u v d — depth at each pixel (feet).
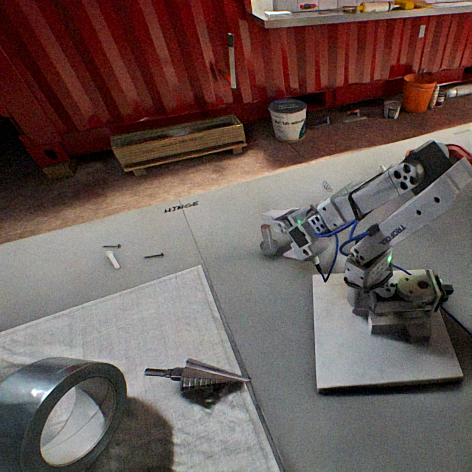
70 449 0.989
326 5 6.810
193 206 1.990
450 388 1.251
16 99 5.662
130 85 6.421
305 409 1.178
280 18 6.100
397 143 2.670
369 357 1.272
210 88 7.110
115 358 1.284
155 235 1.796
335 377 1.211
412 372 1.235
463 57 10.255
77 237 1.764
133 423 1.121
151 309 1.451
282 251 1.743
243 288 1.557
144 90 6.615
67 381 0.886
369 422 1.155
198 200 2.035
